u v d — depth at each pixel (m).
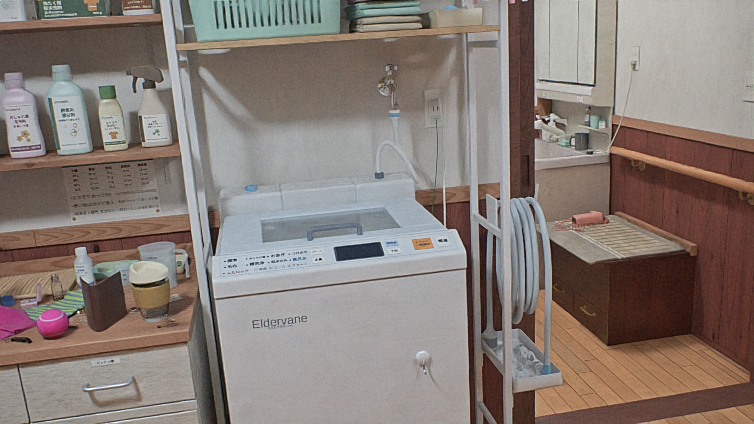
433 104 2.092
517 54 2.095
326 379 1.526
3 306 1.637
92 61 1.888
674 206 3.241
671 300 3.145
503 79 1.771
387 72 1.989
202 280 1.750
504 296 1.925
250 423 1.517
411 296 1.516
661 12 3.194
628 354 3.051
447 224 2.195
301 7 1.657
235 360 1.475
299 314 1.477
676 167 3.069
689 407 2.600
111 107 1.782
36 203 1.951
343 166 2.093
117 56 1.897
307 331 1.490
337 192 1.909
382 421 1.579
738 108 2.752
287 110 2.020
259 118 2.011
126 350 1.523
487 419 2.221
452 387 1.592
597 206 3.818
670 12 3.127
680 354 3.020
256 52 1.964
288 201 1.889
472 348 2.322
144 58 1.912
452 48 2.068
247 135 2.016
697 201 3.064
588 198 3.796
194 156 1.939
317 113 2.039
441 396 1.592
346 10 1.865
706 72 2.923
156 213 2.019
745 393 2.672
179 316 1.608
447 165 2.155
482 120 2.141
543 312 3.565
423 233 1.558
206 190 2.032
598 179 3.779
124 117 1.939
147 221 2.004
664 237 3.289
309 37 1.653
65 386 1.516
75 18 1.658
